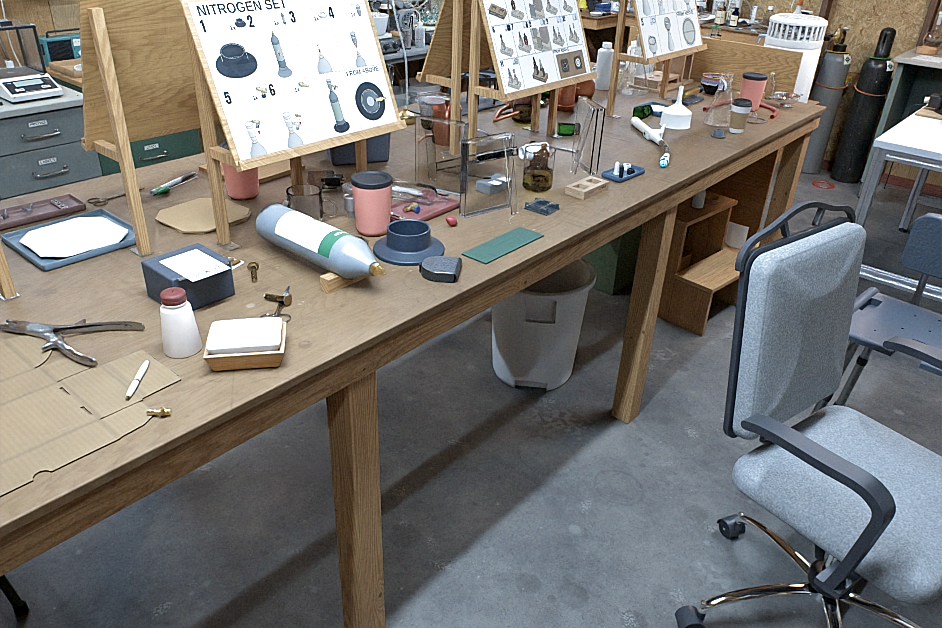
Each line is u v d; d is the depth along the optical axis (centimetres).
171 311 118.0
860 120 462.0
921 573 138.3
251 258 154.5
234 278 146.4
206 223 167.3
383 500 217.1
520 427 249.2
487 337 298.6
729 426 164.3
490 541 204.9
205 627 178.0
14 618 178.2
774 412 162.1
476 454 236.4
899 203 452.5
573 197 192.7
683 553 203.8
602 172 206.7
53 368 117.0
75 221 164.1
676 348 296.7
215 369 117.8
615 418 255.4
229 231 158.8
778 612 188.0
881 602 191.9
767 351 154.1
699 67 319.9
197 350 122.6
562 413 256.7
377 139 207.1
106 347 123.3
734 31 452.9
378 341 130.9
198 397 112.4
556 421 252.7
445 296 143.2
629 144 235.9
